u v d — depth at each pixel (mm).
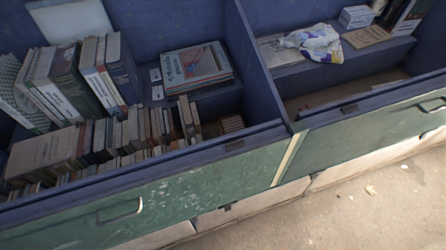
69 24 706
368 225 1514
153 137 668
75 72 614
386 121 623
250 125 864
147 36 855
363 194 1641
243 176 585
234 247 1463
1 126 735
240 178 589
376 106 539
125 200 462
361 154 820
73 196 434
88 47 651
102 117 742
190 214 693
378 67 1041
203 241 1490
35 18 668
